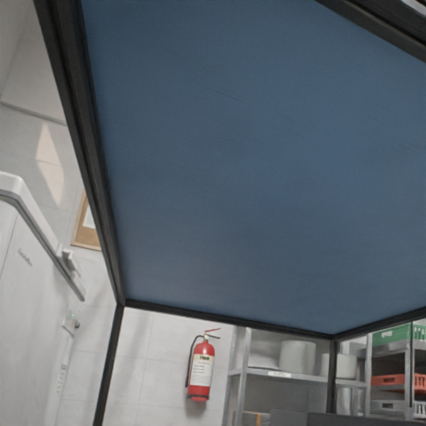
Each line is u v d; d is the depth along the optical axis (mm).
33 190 2234
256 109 476
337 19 358
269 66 414
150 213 771
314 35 375
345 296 1218
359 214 707
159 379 2336
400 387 2353
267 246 884
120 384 2243
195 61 415
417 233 761
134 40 397
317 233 797
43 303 1200
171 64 422
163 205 734
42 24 354
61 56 391
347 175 593
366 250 861
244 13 360
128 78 445
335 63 404
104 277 2309
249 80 434
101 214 740
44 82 2369
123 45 403
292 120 489
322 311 1428
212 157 577
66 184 2313
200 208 734
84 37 388
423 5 328
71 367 2156
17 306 987
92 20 379
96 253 2315
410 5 313
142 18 373
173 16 368
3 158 2199
